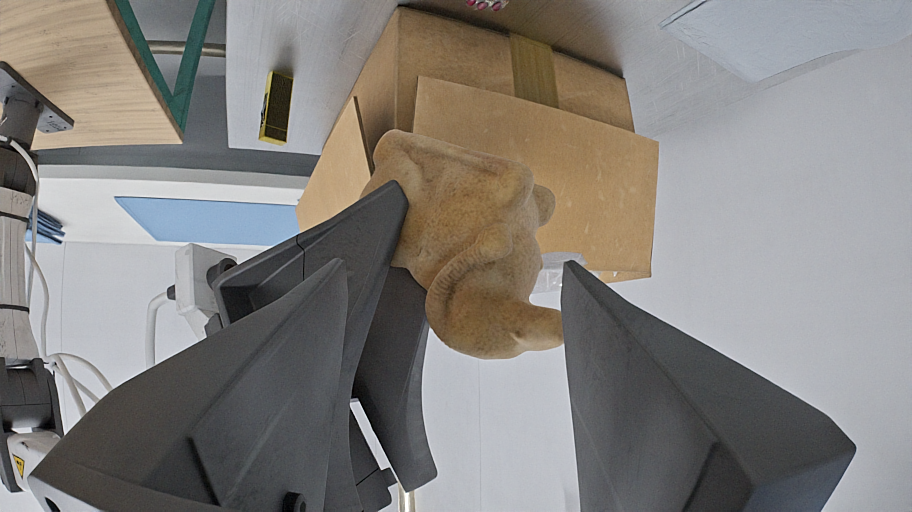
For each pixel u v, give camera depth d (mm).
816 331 399
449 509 1259
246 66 391
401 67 313
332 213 407
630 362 68
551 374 871
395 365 190
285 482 69
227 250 1413
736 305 511
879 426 296
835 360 370
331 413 97
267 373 65
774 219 461
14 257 309
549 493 840
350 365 144
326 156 386
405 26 319
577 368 95
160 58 1355
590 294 88
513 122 315
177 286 201
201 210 898
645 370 63
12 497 855
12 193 320
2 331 270
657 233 646
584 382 90
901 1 157
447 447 1291
